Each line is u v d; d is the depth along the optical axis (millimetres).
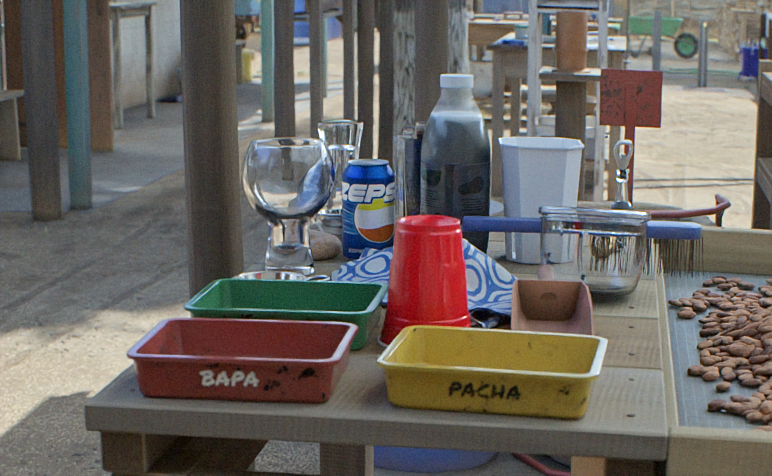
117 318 5258
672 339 1715
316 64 6479
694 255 2085
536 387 1204
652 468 1200
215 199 2252
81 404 4266
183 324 1373
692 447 1177
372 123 7607
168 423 1252
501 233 2006
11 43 9766
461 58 8532
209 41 2174
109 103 9587
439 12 4526
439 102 4624
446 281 1399
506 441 1205
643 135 10739
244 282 1534
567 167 1763
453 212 1784
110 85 9546
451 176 1769
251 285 1534
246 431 1242
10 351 4839
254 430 1240
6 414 4179
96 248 6512
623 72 3287
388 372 1230
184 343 1377
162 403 1257
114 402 1261
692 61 19357
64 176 8666
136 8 11173
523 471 3699
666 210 3390
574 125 6262
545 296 1519
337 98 13285
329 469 2224
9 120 9350
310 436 1233
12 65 9816
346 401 1261
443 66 4592
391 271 1419
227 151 2240
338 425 1226
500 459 3786
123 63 12260
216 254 2280
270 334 1364
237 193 2272
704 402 1475
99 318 5261
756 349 1600
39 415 4167
